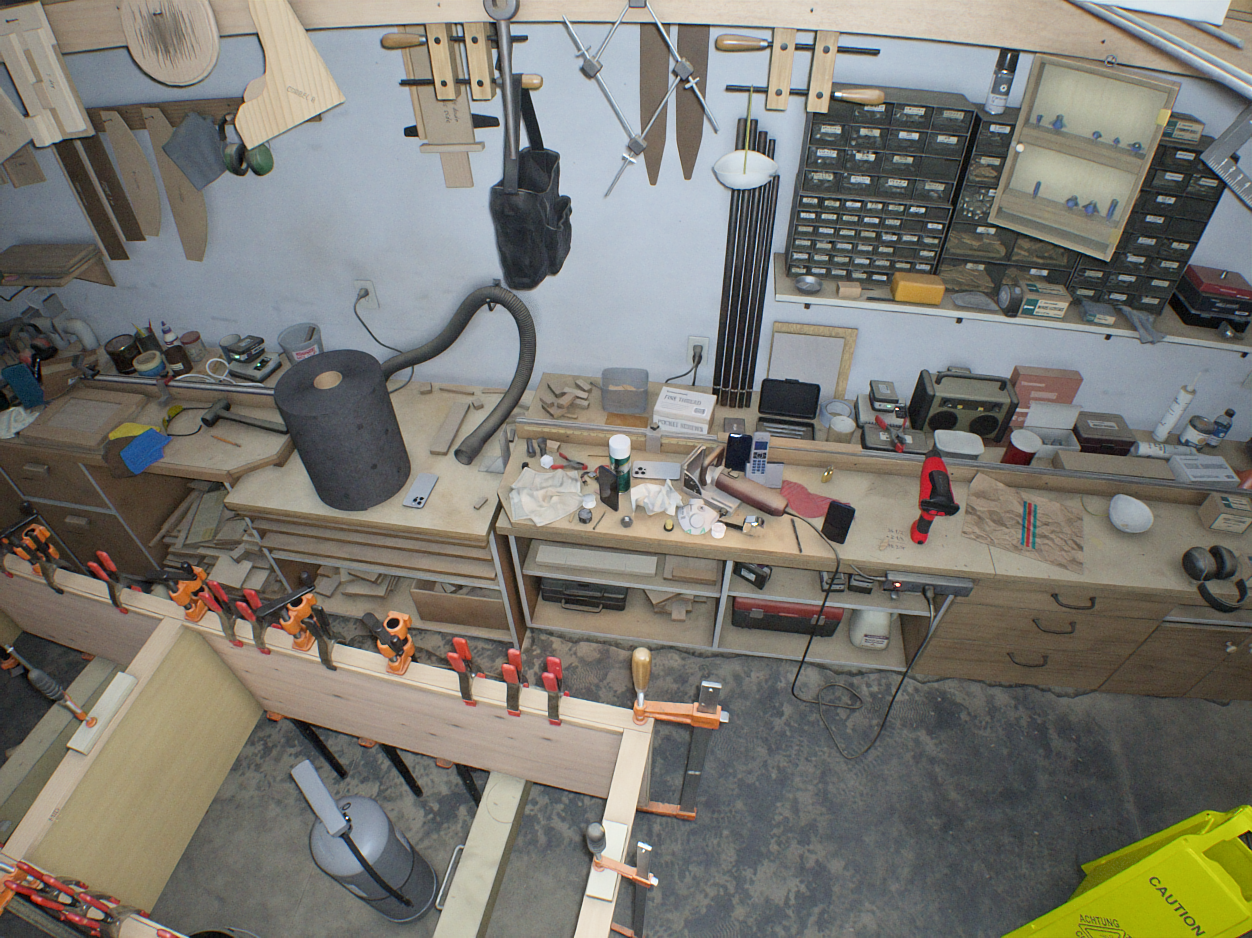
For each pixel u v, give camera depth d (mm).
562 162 1956
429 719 1462
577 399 2320
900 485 2033
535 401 2346
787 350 2233
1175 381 2092
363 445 1968
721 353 2198
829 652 2472
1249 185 1081
